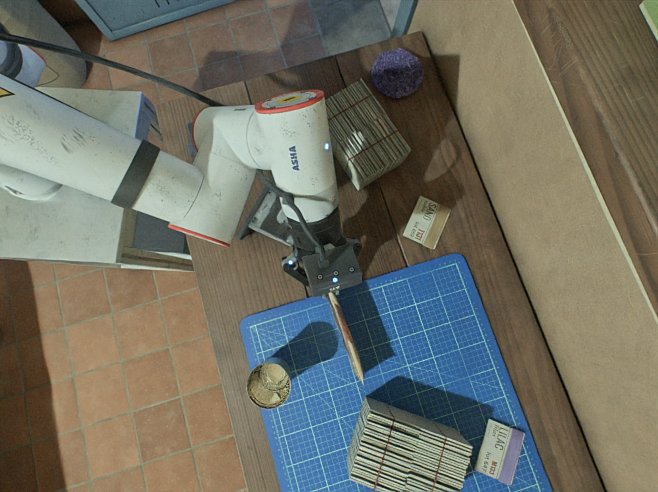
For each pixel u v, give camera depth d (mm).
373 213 588
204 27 1559
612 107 163
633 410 426
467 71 554
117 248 657
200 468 1258
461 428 527
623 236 172
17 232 664
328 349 549
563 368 537
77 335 1340
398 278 566
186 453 1266
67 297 1365
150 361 1321
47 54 1296
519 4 192
